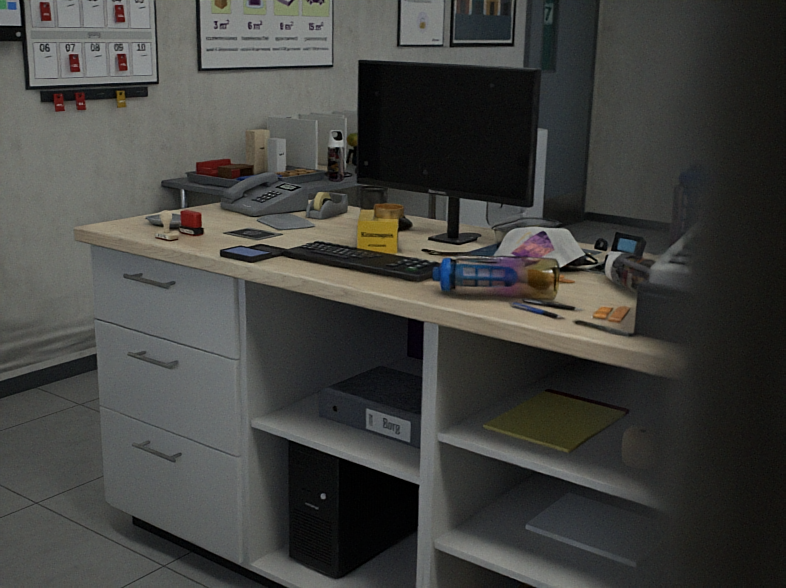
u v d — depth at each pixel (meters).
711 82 0.104
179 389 2.641
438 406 2.165
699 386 0.119
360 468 2.552
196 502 2.693
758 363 0.136
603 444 2.138
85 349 4.305
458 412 2.237
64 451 3.531
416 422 2.377
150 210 4.454
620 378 2.544
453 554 2.223
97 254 2.739
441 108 2.524
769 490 0.138
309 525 2.580
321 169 4.852
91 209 4.203
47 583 2.707
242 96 4.776
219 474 2.611
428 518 2.230
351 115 5.153
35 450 3.534
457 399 2.224
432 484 2.204
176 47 4.410
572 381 2.515
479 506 2.394
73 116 4.054
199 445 2.637
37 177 3.972
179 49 4.425
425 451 2.197
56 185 4.047
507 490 2.497
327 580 2.569
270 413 2.585
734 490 0.139
